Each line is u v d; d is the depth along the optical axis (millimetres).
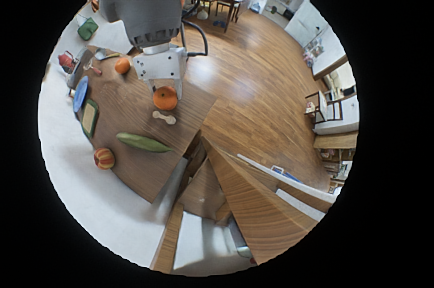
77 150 153
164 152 250
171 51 142
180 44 1278
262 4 1183
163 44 137
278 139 1085
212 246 112
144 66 166
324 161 808
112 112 264
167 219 185
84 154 178
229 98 1155
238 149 1072
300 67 1307
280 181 270
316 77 1154
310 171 966
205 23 1382
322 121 801
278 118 1127
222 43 1289
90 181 123
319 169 939
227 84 1181
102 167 176
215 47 1272
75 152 138
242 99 1156
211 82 1182
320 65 886
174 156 248
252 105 1147
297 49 1428
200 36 1310
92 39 432
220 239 151
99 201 95
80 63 226
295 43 1482
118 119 261
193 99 270
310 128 1105
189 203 270
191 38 1301
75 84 268
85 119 249
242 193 70
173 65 159
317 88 1257
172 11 84
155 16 78
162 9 73
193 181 284
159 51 141
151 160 245
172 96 222
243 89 1175
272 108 1145
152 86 225
